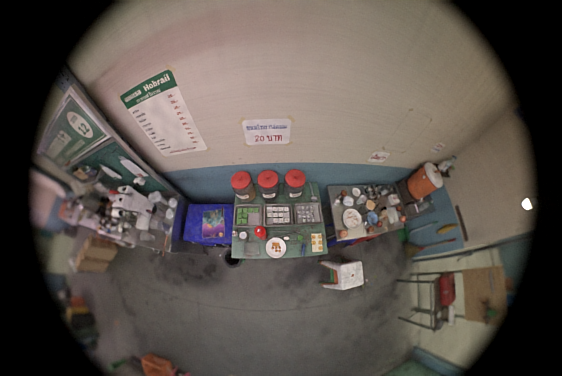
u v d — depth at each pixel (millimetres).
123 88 299
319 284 1617
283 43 359
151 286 1344
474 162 624
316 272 1695
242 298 1495
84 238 1291
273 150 983
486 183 485
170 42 239
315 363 1010
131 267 1399
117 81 248
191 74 413
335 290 1570
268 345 1174
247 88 548
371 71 431
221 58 385
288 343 1199
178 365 739
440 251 1111
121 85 279
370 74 447
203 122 688
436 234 1242
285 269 1710
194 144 831
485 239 450
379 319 1281
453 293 606
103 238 1481
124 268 1347
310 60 430
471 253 599
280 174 1276
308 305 1480
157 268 1511
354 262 1164
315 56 411
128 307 1013
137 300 1145
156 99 454
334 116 720
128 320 879
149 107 476
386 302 1404
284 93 591
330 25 272
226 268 1670
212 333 1182
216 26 249
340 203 1365
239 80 502
